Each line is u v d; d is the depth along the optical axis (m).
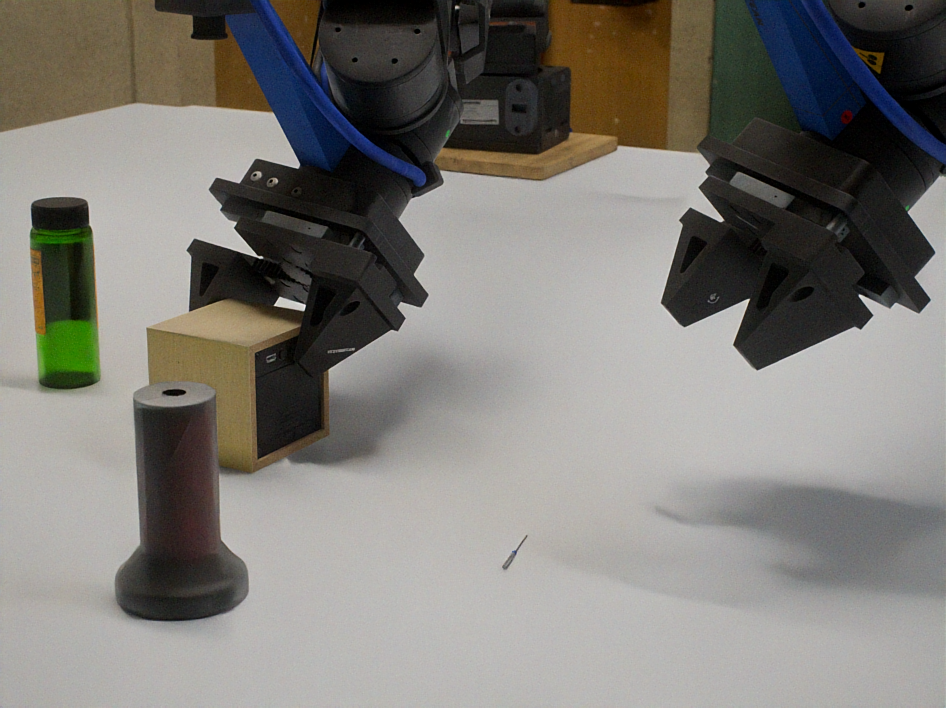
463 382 0.988
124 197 1.452
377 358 1.030
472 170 1.558
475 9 0.914
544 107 1.571
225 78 3.599
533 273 1.224
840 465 0.867
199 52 3.240
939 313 1.135
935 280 1.215
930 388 0.985
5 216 1.381
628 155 1.651
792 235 0.718
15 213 1.391
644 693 0.640
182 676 0.650
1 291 1.166
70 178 1.525
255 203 0.893
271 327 0.862
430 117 0.889
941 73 0.724
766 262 0.732
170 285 1.184
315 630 0.687
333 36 0.856
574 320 1.111
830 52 0.737
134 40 3.022
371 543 0.770
